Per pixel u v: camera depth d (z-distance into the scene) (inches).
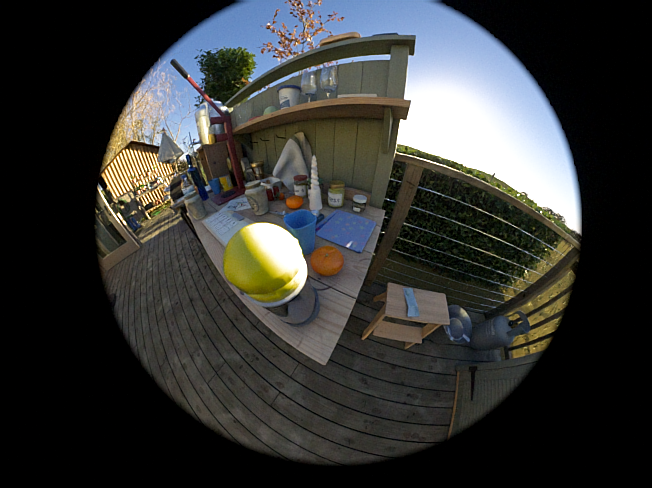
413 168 17.37
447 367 15.83
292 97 12.83
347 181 21.94
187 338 15.04
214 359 14.54
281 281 2.67
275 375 16.78
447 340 18.35
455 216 34.40
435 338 22.29
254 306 7.10
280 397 12.34
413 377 16.36
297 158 19.89
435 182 32.09
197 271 35.36
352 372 19.51
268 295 2.80
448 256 43.01
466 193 30.46
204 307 25.46
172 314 17.74
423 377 15.66
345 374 19.08
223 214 15.93
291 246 3.15
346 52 8.90
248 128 18.36
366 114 12.68
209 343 17.44
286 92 12.02
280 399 11.91
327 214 17.98
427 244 48.01
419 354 21.36
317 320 7.05
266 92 16.95
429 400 9.87
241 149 27.61
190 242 47.24
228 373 13.20
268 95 17.28
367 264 11.27
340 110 11.95
